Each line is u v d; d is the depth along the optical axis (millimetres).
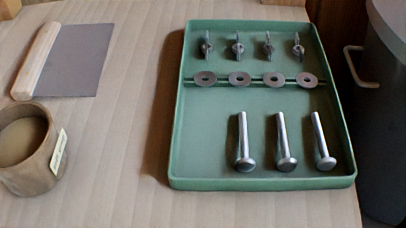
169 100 394
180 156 341
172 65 432
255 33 464
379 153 493
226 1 527
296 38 436
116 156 347
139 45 461
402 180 475
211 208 307
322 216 295
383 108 449
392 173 484
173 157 327
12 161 299
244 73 401
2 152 306
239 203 309
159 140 358
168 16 504
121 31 486
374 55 445
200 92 396
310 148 341
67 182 328
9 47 485
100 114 384
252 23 456
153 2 534
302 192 313
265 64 423
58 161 314
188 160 338
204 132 359
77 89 407
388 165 484
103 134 366
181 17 501
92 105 394
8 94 414
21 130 323
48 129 299
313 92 390
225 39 457
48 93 400
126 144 356
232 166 332
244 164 314
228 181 301
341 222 289
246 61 427
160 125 371
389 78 415
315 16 627
